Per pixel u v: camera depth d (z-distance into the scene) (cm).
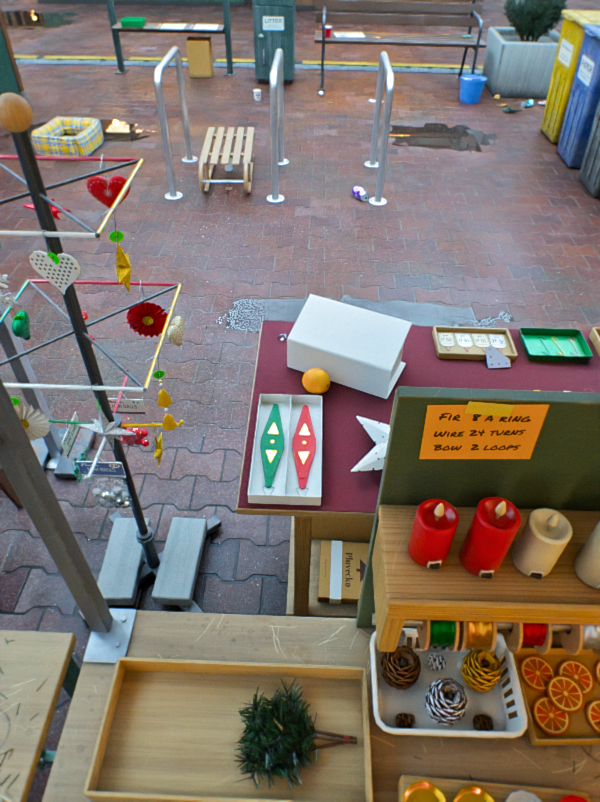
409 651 90.7
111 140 480.6
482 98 578.7
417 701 91.3
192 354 278.7
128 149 466.3
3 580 191.8
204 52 598.4
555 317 305.5
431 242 362.1
